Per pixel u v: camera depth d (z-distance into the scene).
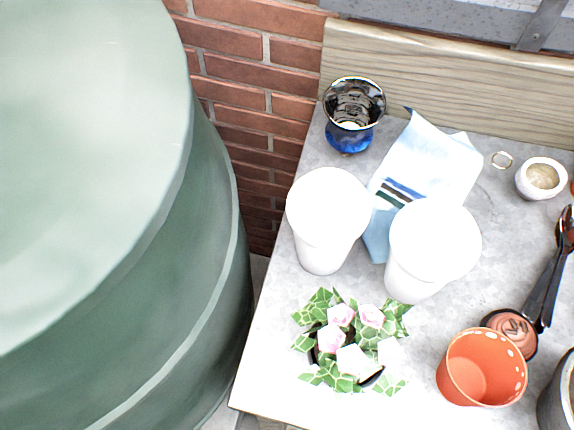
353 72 0.773
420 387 0.667
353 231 0.599
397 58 0.729
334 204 0.594
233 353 0.847
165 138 0.463
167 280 0.517
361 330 0.594
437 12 0.644
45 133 0.447
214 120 1.042
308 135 0.822
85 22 0.500
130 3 0.521
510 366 0.612
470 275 0.728
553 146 0.808
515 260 0.737
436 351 0.685
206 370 0.734
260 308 0.707
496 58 0.692
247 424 1.459
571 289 0.721
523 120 0.775
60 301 0.405
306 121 0.968
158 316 0.531
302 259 0.694
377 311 0.586
